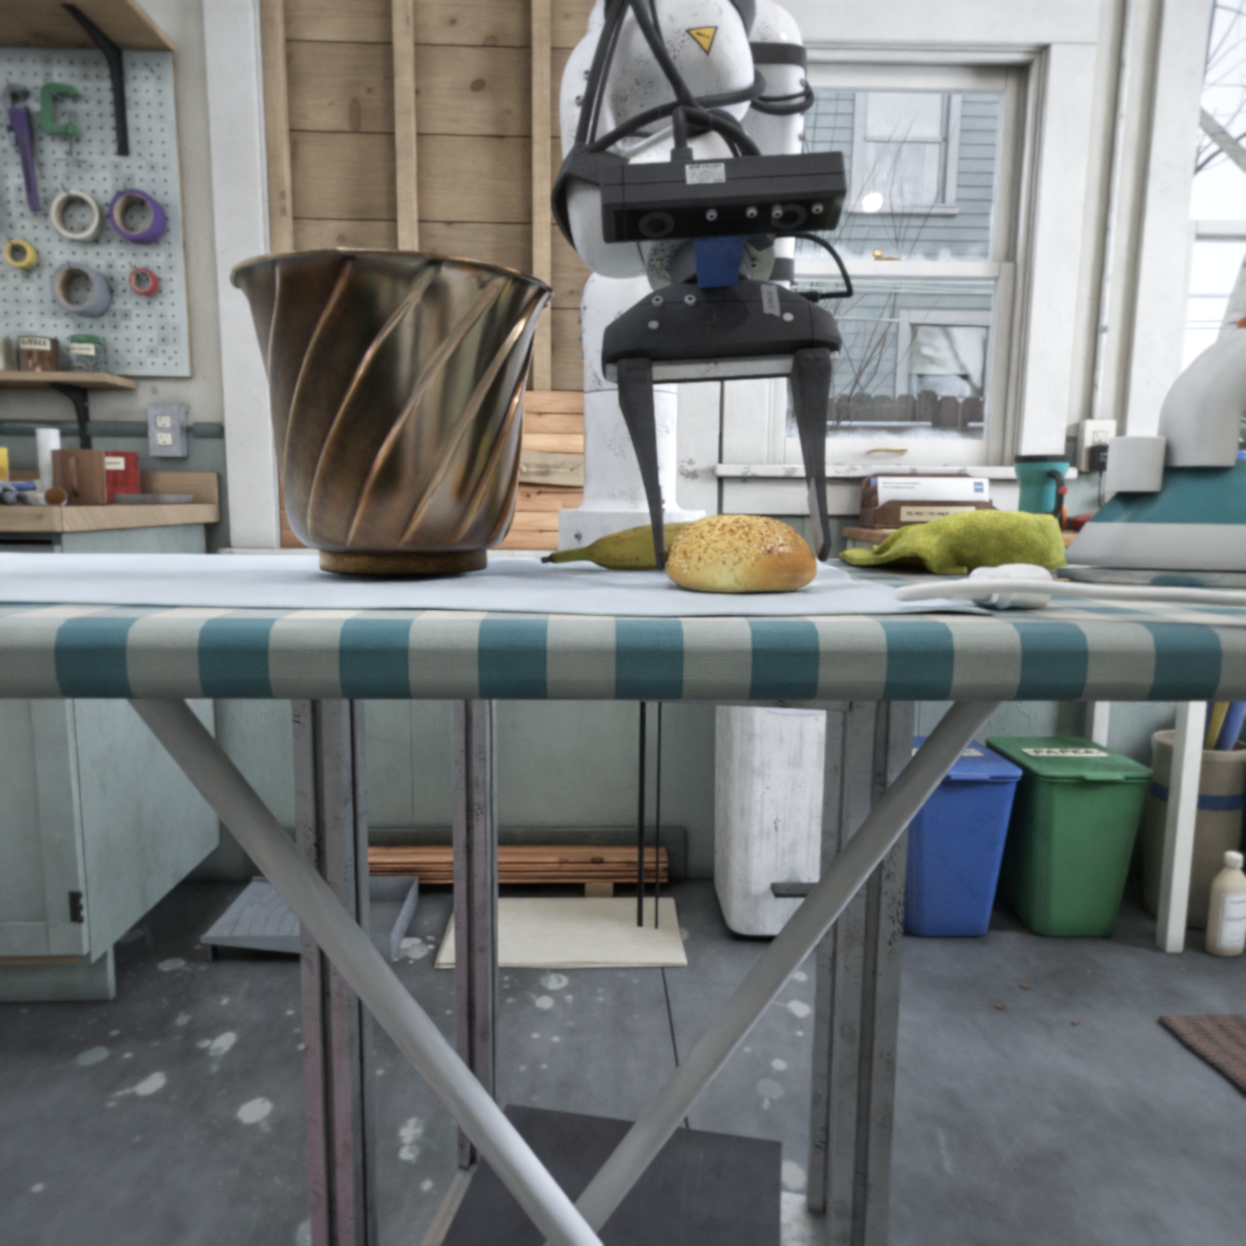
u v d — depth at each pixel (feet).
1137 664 1.112
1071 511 7.041
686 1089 1.919
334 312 1.398
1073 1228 3.867
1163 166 6.654
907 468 6.795
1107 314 6.789
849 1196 2.127
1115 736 7.298
